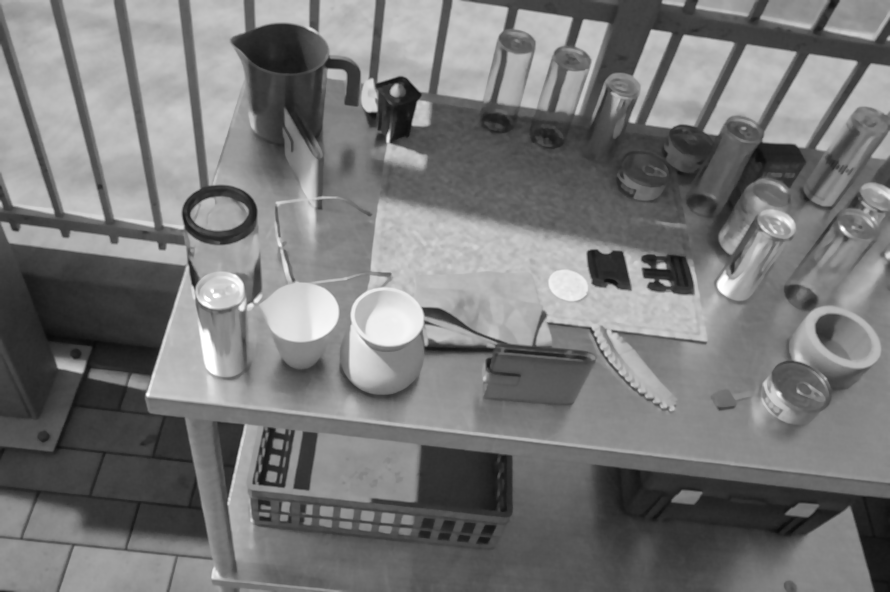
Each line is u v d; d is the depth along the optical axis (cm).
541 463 168.3
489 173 123.6
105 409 189.7
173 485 180.1
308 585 146.9
